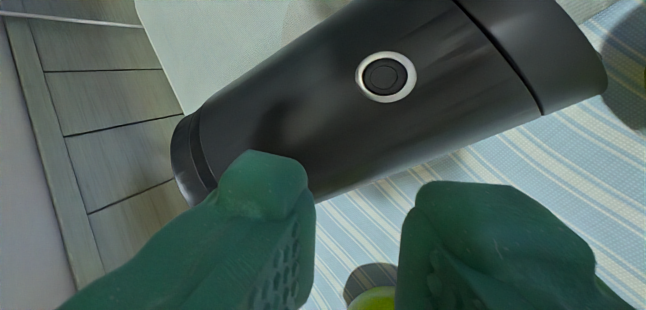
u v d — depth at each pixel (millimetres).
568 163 137
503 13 92
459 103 103
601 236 133
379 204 194
